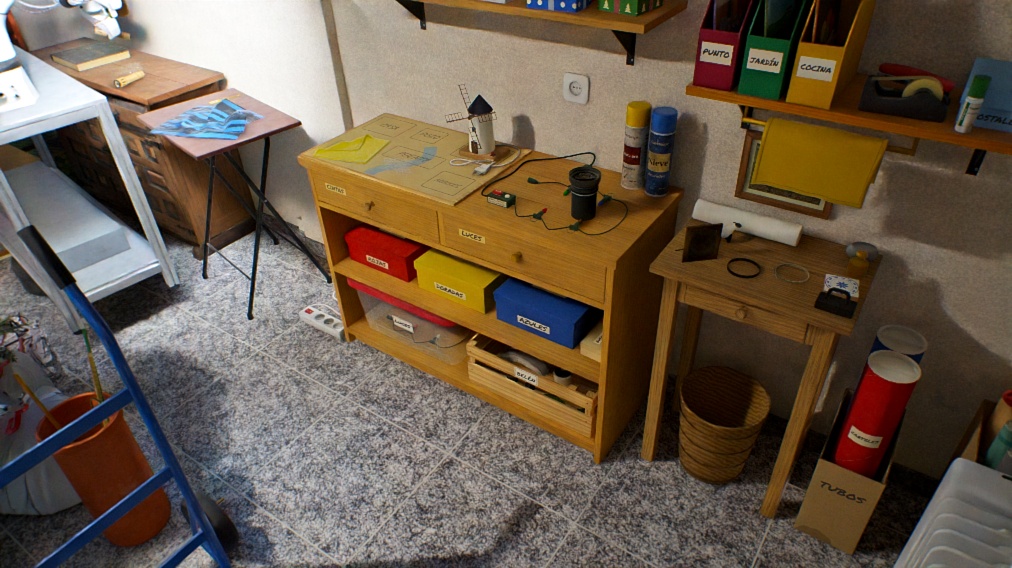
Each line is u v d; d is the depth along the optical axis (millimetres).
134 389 1396
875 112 1304
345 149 2129
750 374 2096
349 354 2531
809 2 1332
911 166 1530
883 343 1645
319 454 2149
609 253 1625
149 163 2929
